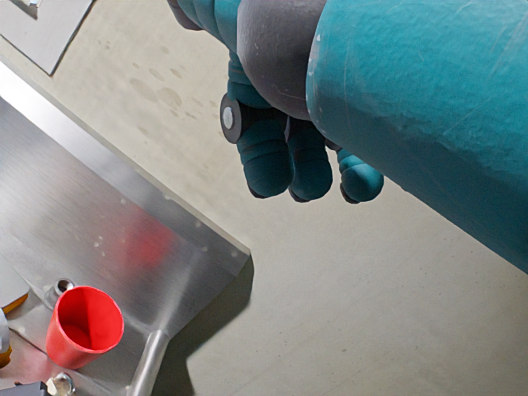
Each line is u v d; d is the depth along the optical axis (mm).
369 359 695
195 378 738
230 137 92
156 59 466
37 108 461
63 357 419
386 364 702
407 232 565
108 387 474
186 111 496
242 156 88
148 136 513
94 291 484
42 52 456
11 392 327
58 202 508
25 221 526
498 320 647
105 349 424
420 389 741
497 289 613
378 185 99
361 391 742
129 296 579
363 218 557
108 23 444
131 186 506
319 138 100
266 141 86
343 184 104
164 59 465
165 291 570
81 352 402
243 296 631
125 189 501
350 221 560
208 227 547
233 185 541
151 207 513
